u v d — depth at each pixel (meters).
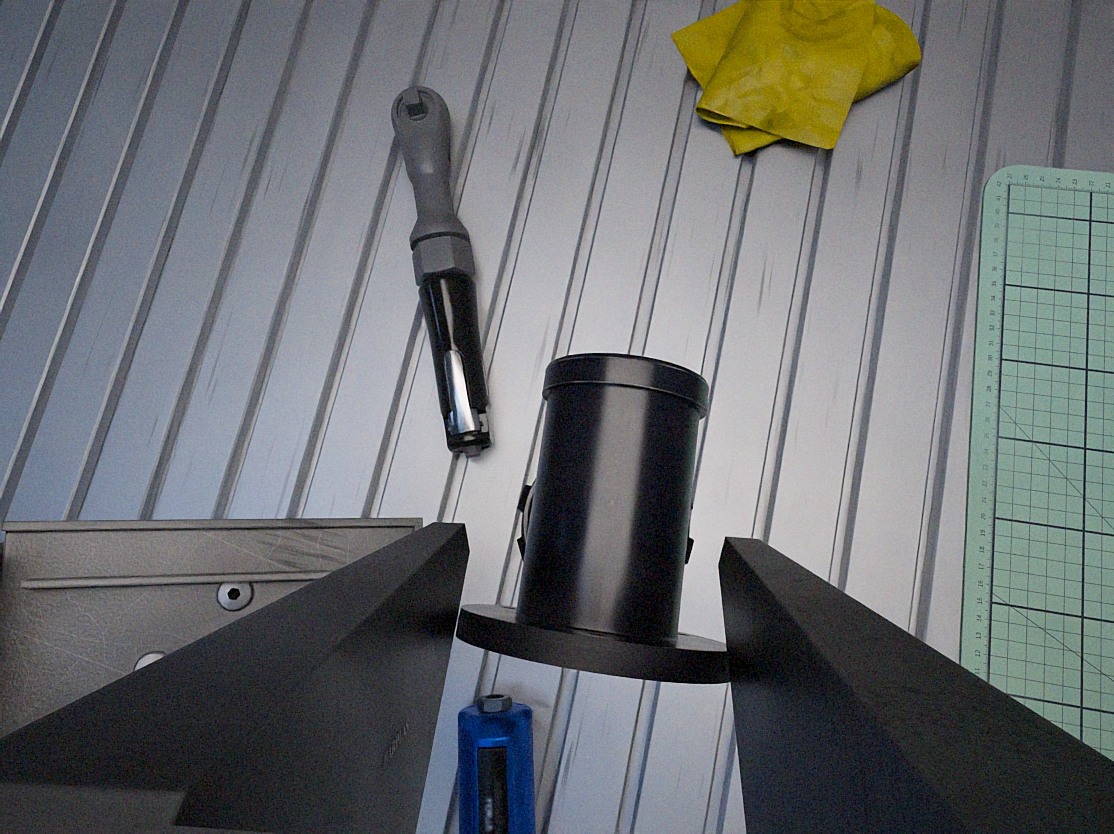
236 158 0.513
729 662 0.129
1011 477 0.431
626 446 0.138
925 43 0.493
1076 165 0.469
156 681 0.065
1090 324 0.445
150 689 0.063
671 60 0.504
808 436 0.446
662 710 0.421
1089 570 0.418
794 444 0.446
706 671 0.126
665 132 0.494
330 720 0.073
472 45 0.518
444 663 0.128
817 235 0.473
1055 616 0.414
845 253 0.468
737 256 0.474
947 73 0.488
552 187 0.492
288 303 0.501
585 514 0.137
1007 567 0.421
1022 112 0.479
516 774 0.383
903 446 0.441
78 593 0.126
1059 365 0.442
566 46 0.526
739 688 0.120
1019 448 0.434
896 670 0.074
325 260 0.493
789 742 0.089
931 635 0.419
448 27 0.522
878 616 0.092
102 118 0.527
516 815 0.378
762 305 0.465
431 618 0.117
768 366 0.457
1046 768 0.055
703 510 0.442
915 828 0.054
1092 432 0.433
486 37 0.518
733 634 0.126
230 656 0.071
